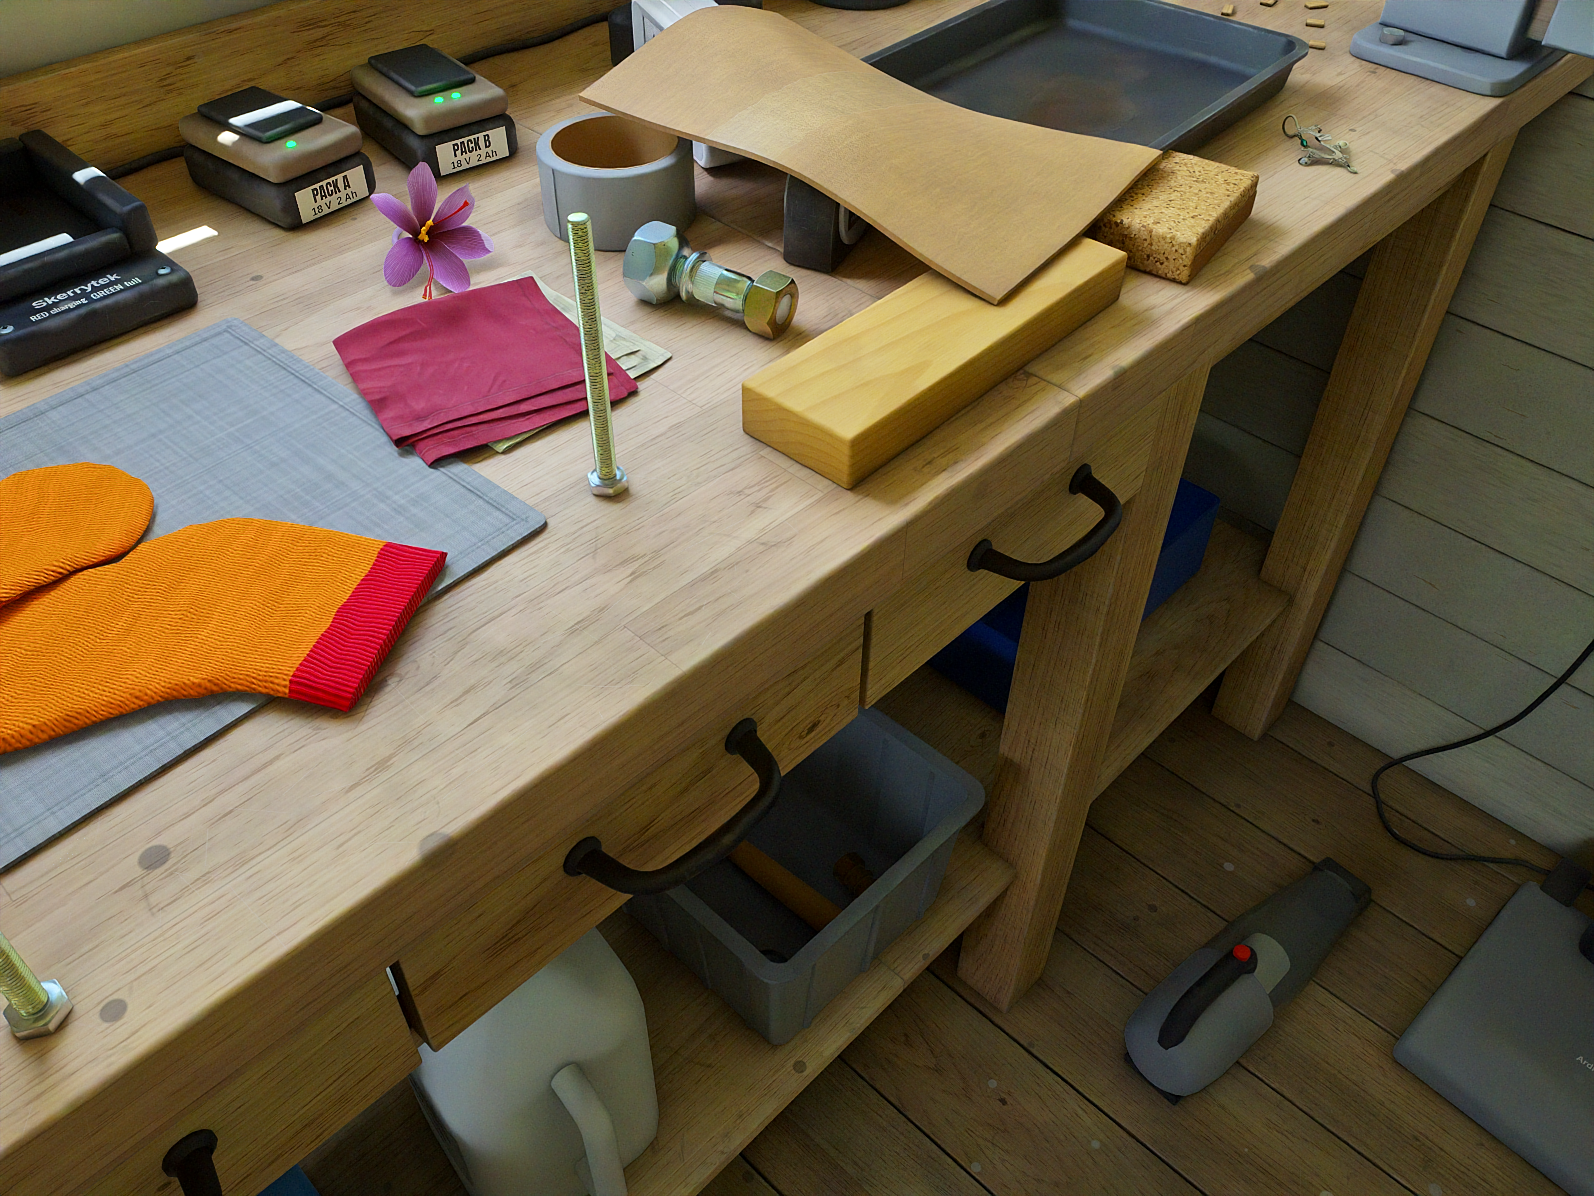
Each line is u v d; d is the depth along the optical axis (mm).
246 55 858
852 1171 1256
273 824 456
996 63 980
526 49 998
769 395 603
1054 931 1355
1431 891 1500
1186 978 1306
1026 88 945
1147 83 956
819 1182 1247
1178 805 1589
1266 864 1526
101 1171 403
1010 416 644
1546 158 1175
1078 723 1052
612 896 617
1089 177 757
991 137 789
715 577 554
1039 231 711
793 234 735
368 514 578
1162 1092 1308
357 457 609
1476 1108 1281
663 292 704
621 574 555
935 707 1372
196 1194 461
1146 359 694
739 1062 1077
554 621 533
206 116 787
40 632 509
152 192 814
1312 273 823
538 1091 854
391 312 675
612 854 598
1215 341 756
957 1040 1358
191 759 477
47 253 679
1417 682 1562
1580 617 1372
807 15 1060
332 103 908
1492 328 1288
